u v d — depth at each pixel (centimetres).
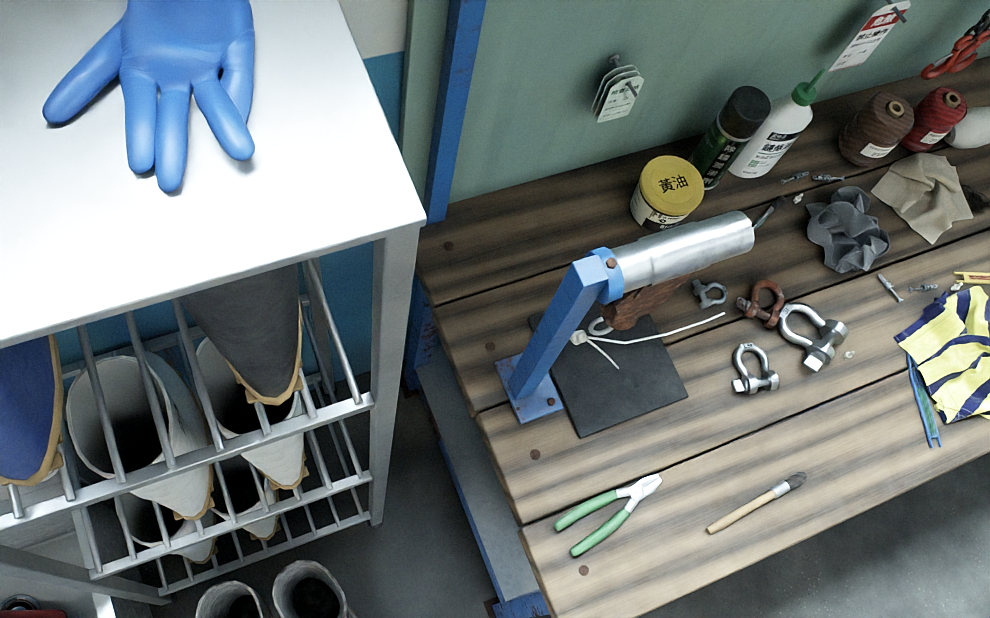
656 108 130.6
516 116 116.2
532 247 133.1
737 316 135.1
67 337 128.2
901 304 141.4
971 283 145.6
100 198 51.0
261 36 57.1
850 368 135.3
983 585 213.4
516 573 176.9
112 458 86.6
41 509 84.4
